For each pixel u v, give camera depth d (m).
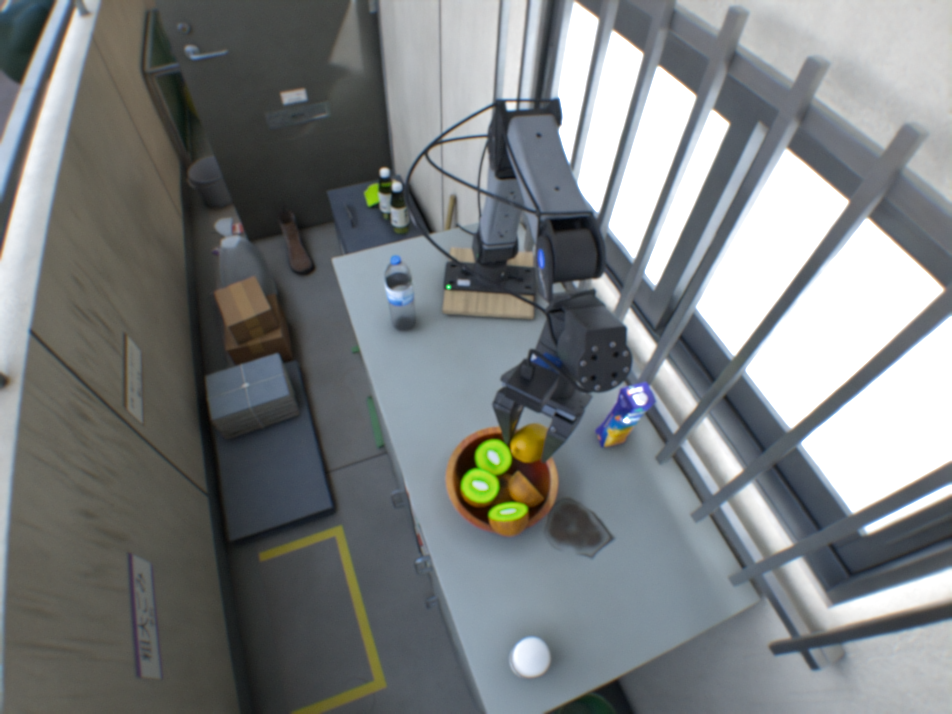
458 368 0.955
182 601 1.238
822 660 0.606
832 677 0.643
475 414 0.901
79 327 1.139
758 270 0.683
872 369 0.426
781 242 0.633
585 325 0.494
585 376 0.505
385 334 0.995
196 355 2.065
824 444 0.655
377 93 2.189
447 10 1.258
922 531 0.525
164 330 1.753
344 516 1.792
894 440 0.554
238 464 1.821
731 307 0.754
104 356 1.230
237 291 1.953
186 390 1.808
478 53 1.164
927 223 0.361
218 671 1.298
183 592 1.262
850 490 0.632
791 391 0.687
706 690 0.998
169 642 1.098
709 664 0.960
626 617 0.718
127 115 1.957
